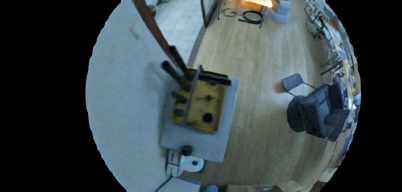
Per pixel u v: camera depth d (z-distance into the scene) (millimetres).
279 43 1781
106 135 276
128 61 441
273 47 1756
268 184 1292
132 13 304
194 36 1765
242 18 1803
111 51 280
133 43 434
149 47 598
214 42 1742
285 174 1327
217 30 1796
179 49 1711
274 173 1343
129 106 514
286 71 1672
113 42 271
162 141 889
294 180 1280
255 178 1332
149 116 761
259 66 1673
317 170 1275
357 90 619
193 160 1297
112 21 176
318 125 769
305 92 1611
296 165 1355
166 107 953
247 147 1440
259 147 1440
